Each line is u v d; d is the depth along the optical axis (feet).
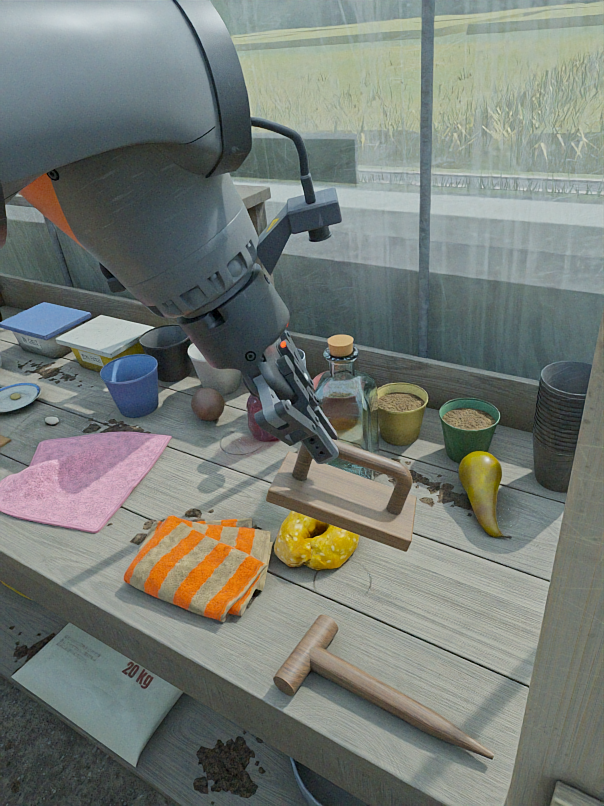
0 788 4.480
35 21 0.841
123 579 2.556
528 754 1.112
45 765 4.595
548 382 2.783
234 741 3.972
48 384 4.195
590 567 0.828
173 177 1.169
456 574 2.506
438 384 3.451
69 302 4.995
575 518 0.802
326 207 1.322
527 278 3.410
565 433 2.652
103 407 3.873
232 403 3.783
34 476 3.155
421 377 3.490
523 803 1.200
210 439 3.473
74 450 3.463
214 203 1.272
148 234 1.230
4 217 0.868
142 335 4.065
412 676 2.141
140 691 4.125
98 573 2.677
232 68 1.097
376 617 2.363
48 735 4.792
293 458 1.883
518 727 1.961
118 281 1.417
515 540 2.636
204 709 4.175
